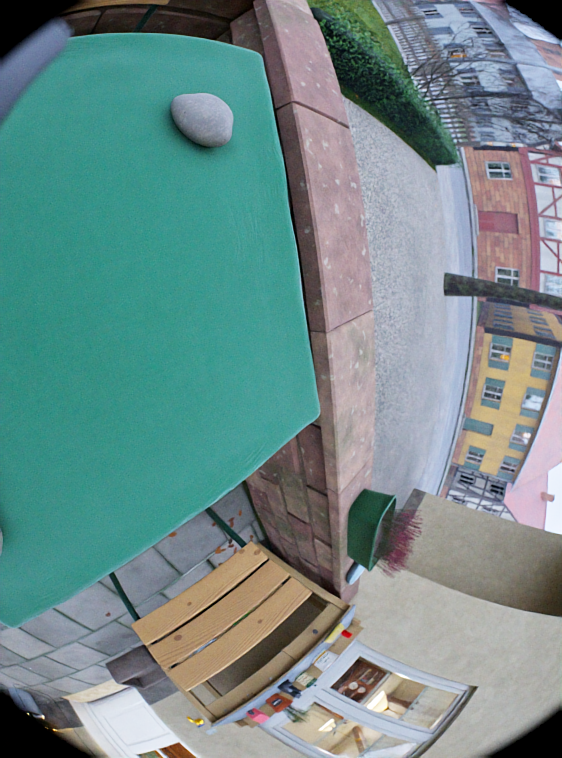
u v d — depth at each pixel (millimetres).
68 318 219
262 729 603
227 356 394
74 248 204
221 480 420
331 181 512
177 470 361
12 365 176
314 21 282
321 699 880
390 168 2198
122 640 902
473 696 472
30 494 195
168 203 270
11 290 160
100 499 272
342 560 1097
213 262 342
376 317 2385
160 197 259
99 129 163
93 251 222
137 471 313
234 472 438
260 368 448
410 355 3367
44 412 212
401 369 3178
